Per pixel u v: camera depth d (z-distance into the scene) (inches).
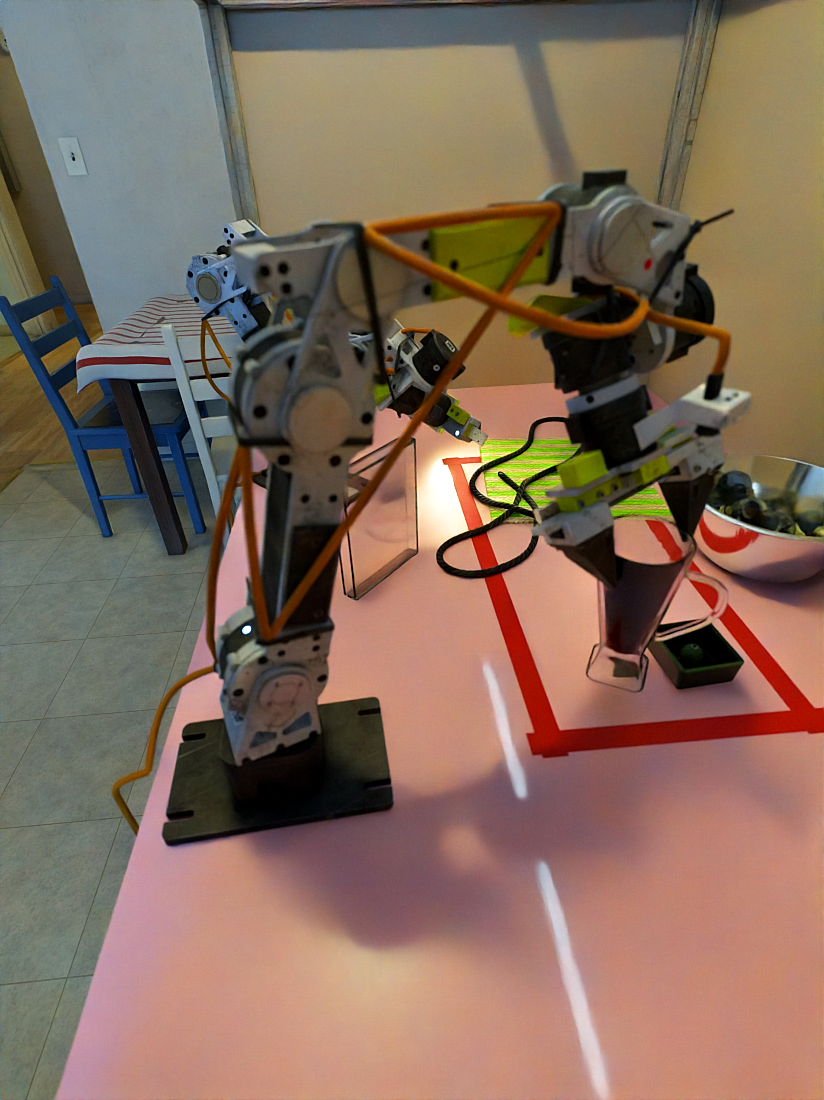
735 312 41.08
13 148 200.45
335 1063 15.01
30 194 208.56
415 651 27.18
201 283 32.74
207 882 18.85
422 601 30.16
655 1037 15.23
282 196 45.83
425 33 40.80
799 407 35.66
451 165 45.55
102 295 91.56
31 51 74.20
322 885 18.66
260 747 18.90
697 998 15.89
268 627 15.97
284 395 13.20
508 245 13.57
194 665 26.91
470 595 30.43
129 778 21.62
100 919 43.45
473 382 56.15
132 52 75.05
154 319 77.03
